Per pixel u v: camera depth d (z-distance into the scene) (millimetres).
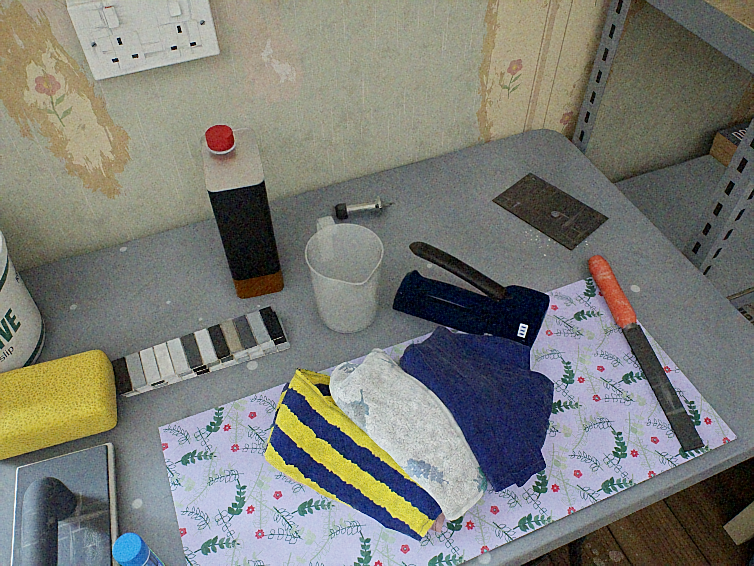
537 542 631
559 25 973
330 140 962
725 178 840
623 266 869
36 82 734
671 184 1237
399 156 1042
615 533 1393
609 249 890
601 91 1020
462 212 942
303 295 842
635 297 833
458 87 985
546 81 1048
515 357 753
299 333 801
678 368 758
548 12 947
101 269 876
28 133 774
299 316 819
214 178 707
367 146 1000
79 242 919
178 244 905
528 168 1007
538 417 691
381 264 876
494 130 1084
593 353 773
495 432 662
